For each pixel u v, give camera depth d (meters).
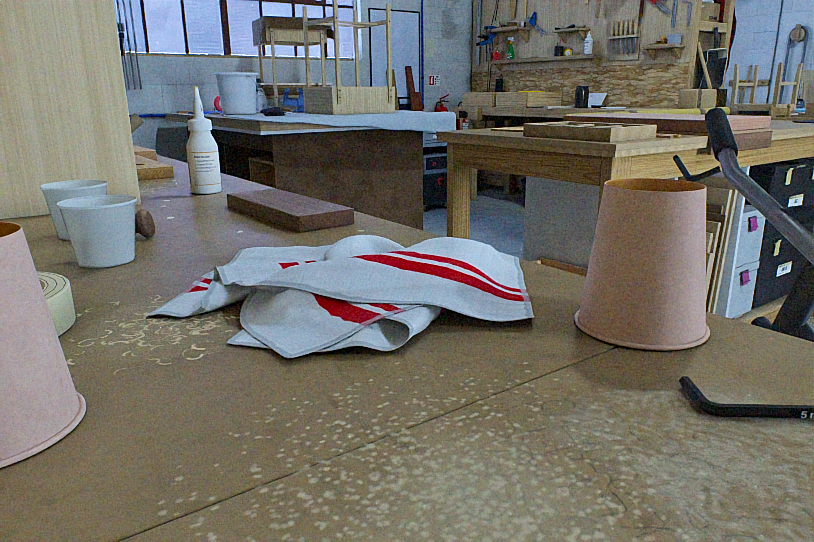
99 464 0.247
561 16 5.541
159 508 0.220
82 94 0.757
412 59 6.179
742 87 8.885
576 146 1.776
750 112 5.856
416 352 0.350
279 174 3.579
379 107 4.172
